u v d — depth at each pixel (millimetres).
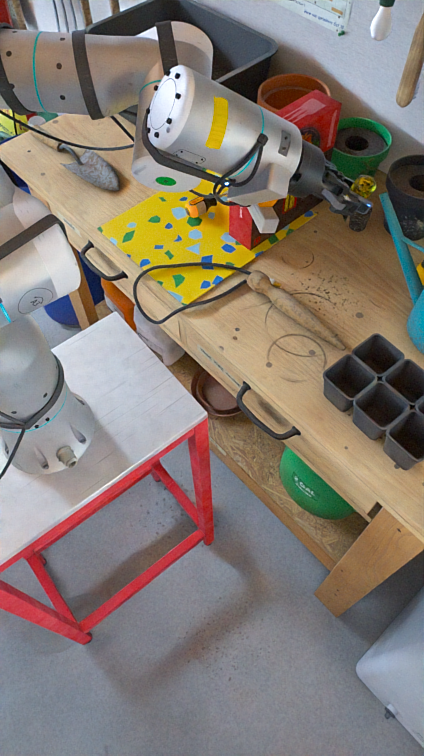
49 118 2114
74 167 1183
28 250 570
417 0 900
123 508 1699
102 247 1084
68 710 1410
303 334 935
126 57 722
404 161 1014
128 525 1670
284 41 1163
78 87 735
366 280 998
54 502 844
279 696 1417
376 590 1553
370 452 815
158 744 1366
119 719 1397
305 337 932
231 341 931
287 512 1418
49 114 2083
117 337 1012
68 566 1607
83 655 1479
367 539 1004
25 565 1611
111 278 1150
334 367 832
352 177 1060
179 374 1654
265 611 1530
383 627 1501
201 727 1384
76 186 1158
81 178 1172
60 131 1265
